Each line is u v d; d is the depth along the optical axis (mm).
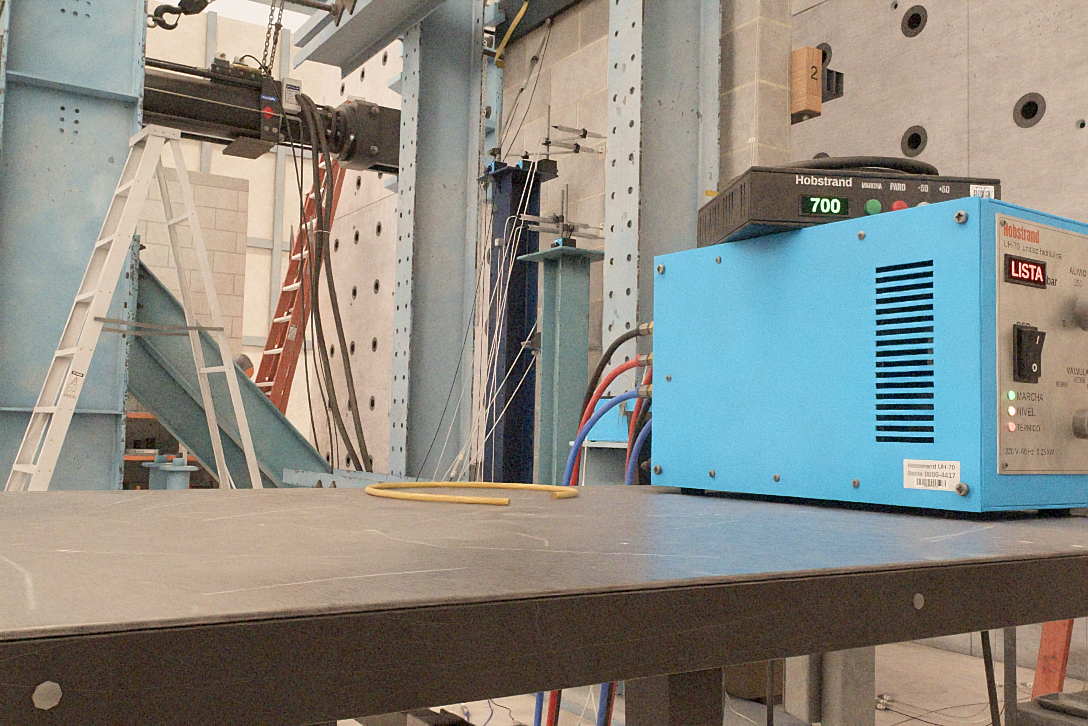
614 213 3092
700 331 910
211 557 403
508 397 3828
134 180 5080
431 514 635
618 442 2749
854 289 777
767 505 801
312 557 411
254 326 20844
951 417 705
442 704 321
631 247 3010
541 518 625
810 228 815
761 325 852
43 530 489
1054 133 3677
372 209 9009
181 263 5566
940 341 715
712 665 382
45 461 4713
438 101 4497
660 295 956
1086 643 3156
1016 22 3830
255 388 5911
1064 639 2751
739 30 3272
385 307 8641
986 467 689
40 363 5371
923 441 803
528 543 482
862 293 771
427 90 4471
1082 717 2227
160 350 5696
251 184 20951
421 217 4426
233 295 9674
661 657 369
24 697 257
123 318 5576
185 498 721
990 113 3899
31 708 258
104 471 5511
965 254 703
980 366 690
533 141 4314
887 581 438
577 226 3519
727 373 880
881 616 435
